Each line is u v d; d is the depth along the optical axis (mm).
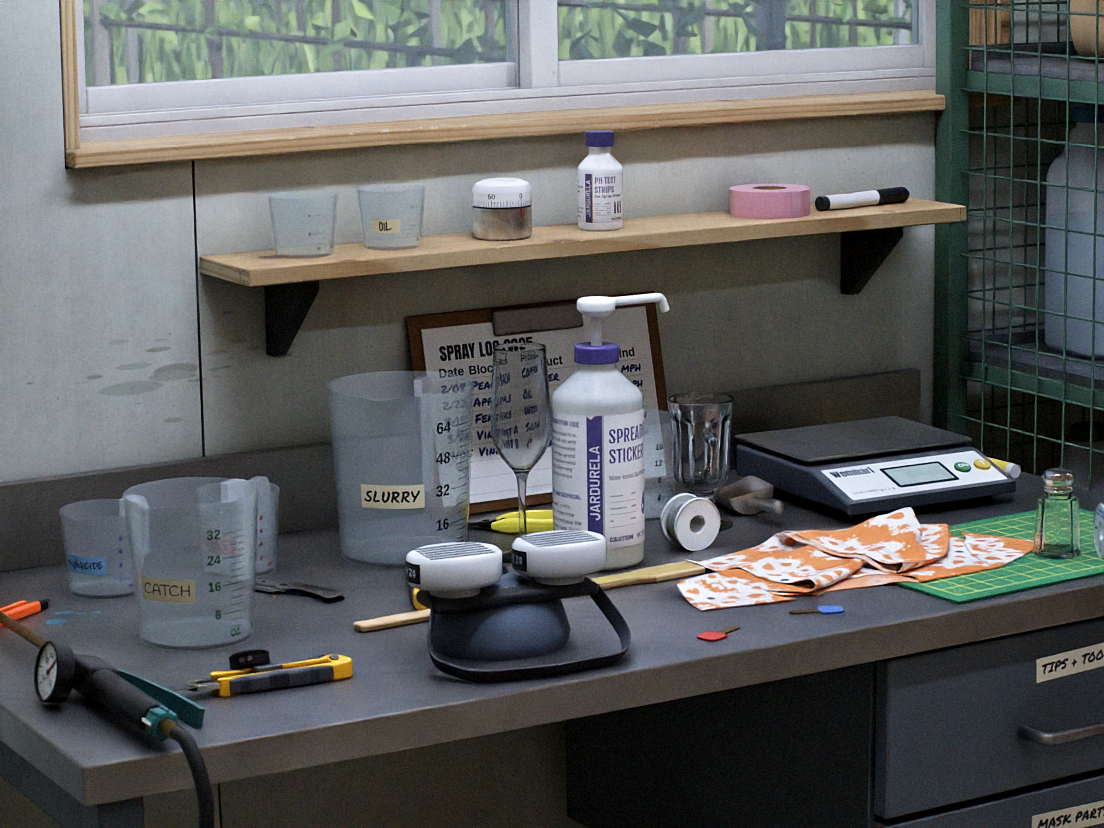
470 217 2987
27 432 2771
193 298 2839
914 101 3233
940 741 2591
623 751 2972
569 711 2365
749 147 3153
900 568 2701
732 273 3168
